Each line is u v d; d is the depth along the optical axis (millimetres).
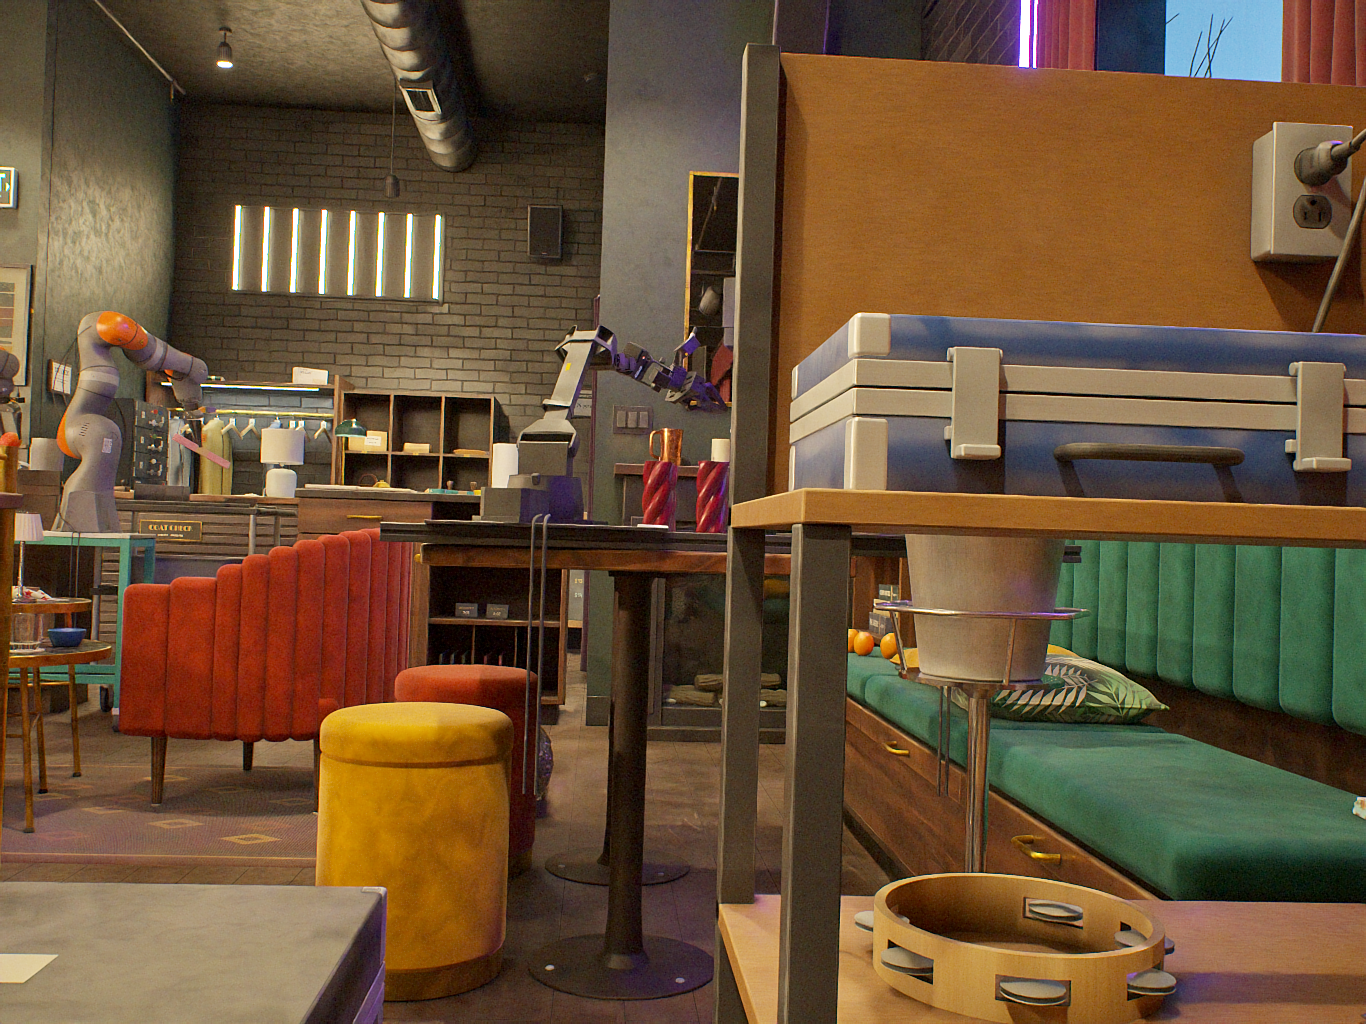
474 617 5118
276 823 3183
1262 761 2289
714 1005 1065
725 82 5111
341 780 2051
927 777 2353
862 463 754
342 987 886
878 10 5156
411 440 8377
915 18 5166
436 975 2034
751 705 1059
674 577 5021
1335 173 1045
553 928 2420
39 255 6336
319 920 968
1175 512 705
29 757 3029
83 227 6854
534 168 8475
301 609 3231
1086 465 763
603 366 2311
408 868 2018
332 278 8365
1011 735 2049
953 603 1345
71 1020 759
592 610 5037
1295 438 772
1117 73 1107
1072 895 973
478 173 8451
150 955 877
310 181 8379
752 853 1056
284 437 6501
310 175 8380
